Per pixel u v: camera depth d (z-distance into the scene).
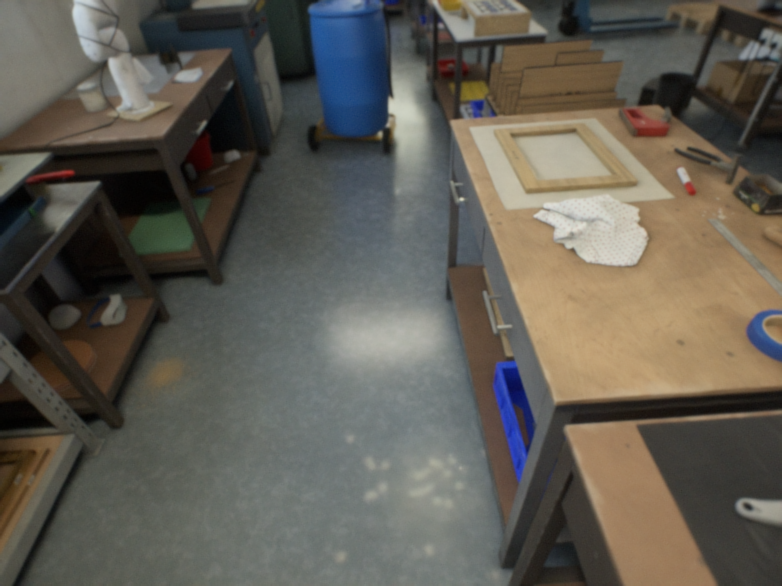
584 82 1.857
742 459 0.653
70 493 1.559
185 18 2.807
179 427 1.729
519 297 0.931
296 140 3.656
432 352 1.934
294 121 3.960
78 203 1.598
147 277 2.009
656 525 0.595
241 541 1.412
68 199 1.624
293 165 3.326
